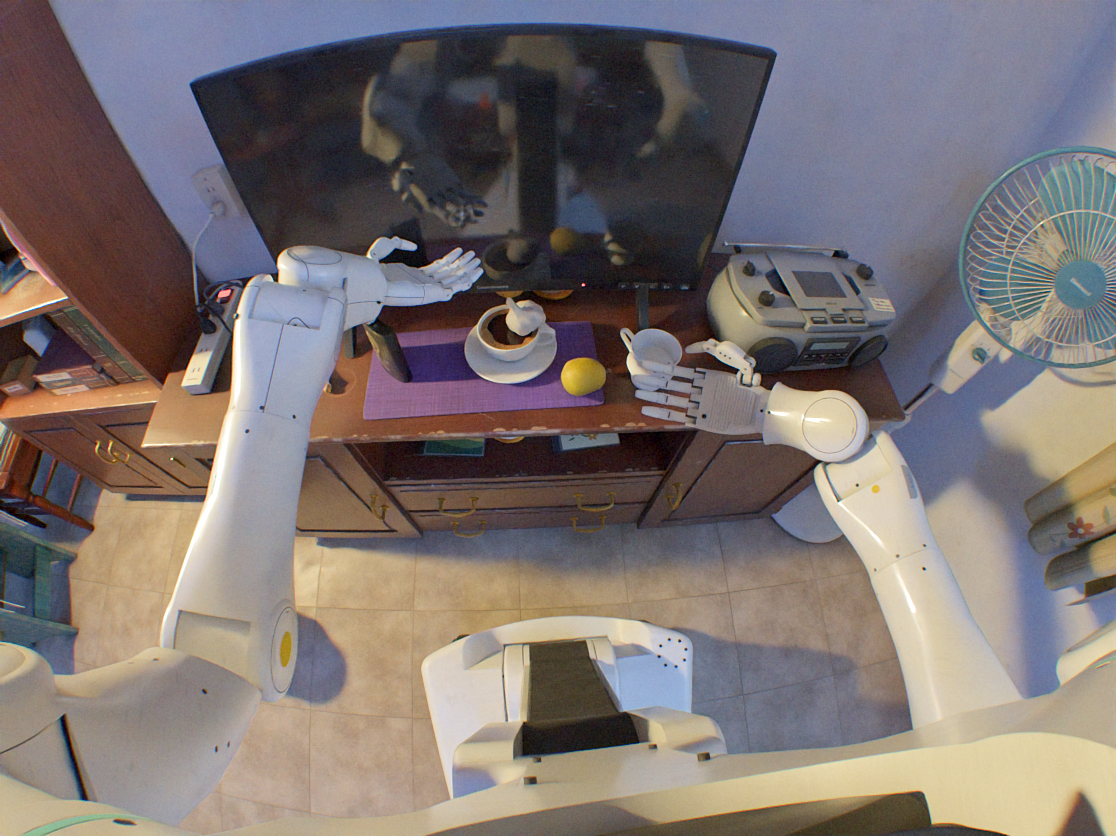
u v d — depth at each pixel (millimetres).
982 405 915
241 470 315
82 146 470
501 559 1291
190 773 146
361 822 86
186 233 795
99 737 99
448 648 832
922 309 1109
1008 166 673
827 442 436
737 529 1343
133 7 369
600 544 1319
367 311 499
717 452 855
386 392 727
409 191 576
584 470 948
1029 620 720
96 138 496
